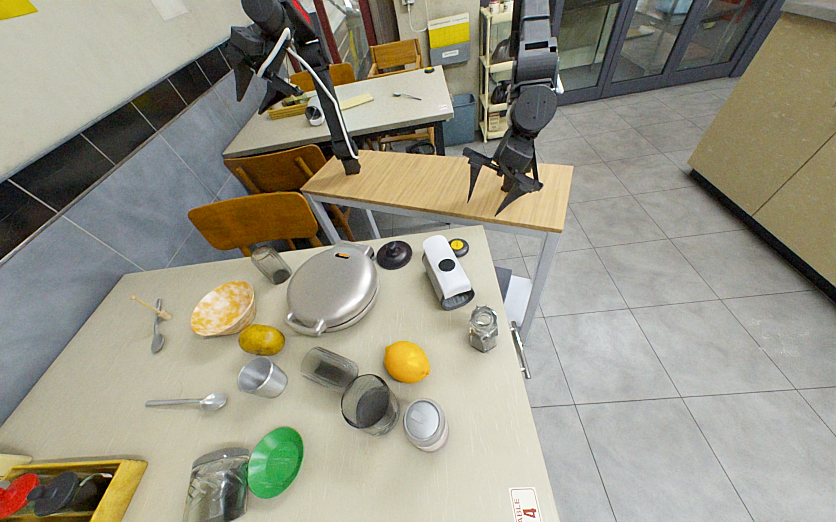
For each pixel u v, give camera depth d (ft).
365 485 1.532
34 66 2.584
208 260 4.182
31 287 2.380
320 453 1.664
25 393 2.276
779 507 2.848
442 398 1.746
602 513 3.025
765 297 4.162
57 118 2.699
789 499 2.871
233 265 2.856
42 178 2.527
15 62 2.467
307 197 3.530
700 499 2.973
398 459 1.582
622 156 6.756
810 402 3.325
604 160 6.772
